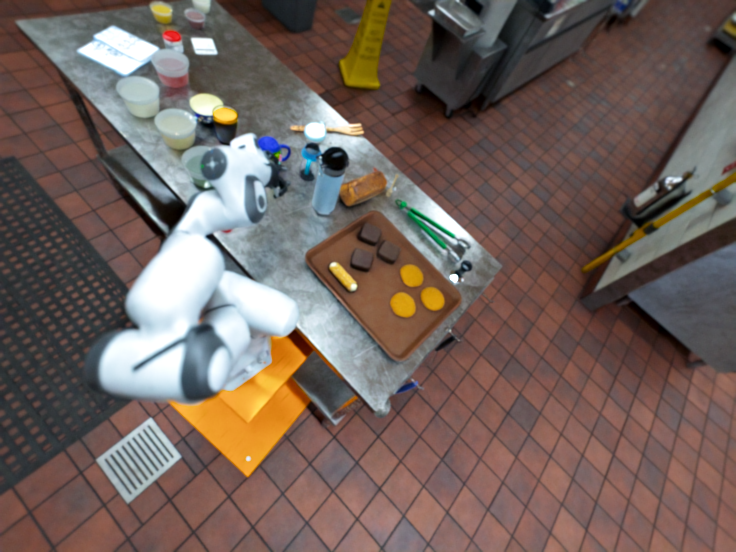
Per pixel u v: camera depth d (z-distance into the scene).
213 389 0.570
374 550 1.612
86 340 1.681
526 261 2.739
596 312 2.694
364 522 1.651
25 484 1.412
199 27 1.569
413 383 1.121
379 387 1.055
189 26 1.571
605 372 2.450
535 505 1.902
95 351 0.565
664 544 2.003
